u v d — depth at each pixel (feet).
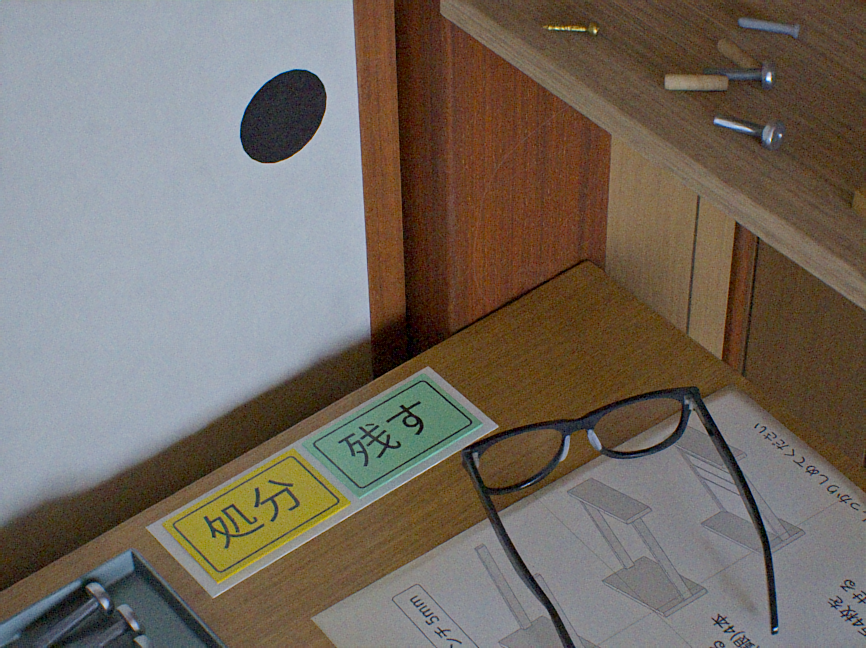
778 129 3.358
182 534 3.944
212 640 3.720
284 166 3.962
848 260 3.193
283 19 3.758
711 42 3.589
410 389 4.204
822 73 3.522
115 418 4.039
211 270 3.987
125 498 4.183
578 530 3.948
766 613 3.802
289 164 3.967
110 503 4.163
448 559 3.903
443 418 4.146
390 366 4.491
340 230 4.161
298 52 3.826
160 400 4.093
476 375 4.246
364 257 4.253
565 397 4.198
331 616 3.814
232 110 3.798
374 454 4.080
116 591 3.853
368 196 4.150
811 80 3.509
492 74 3.982
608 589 3.845
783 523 3.954
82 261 3.763
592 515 3.975
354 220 4.172
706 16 3.643
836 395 4.890
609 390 4.210
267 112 3.856
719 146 3.392
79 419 3.977
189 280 3.964
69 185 3.647
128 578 3.874
